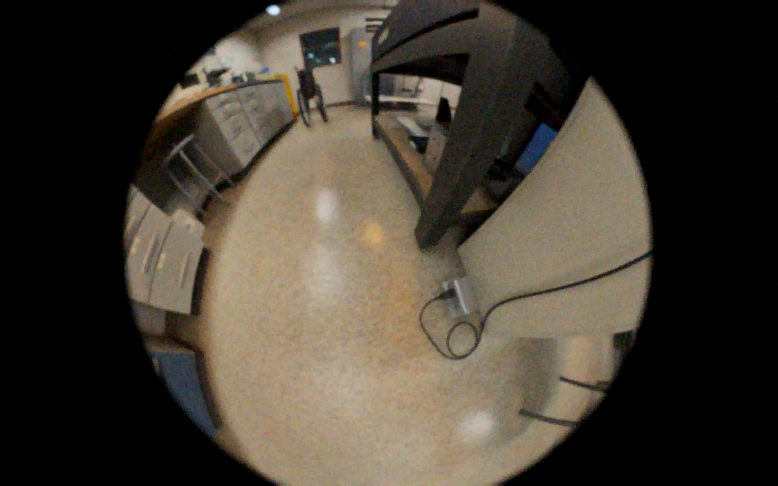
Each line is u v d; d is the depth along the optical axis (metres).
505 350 0.352
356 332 0.404
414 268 0.517
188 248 0.282
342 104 2.248
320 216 0.616
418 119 0.810
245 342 0.318
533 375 0.261
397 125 0.724
